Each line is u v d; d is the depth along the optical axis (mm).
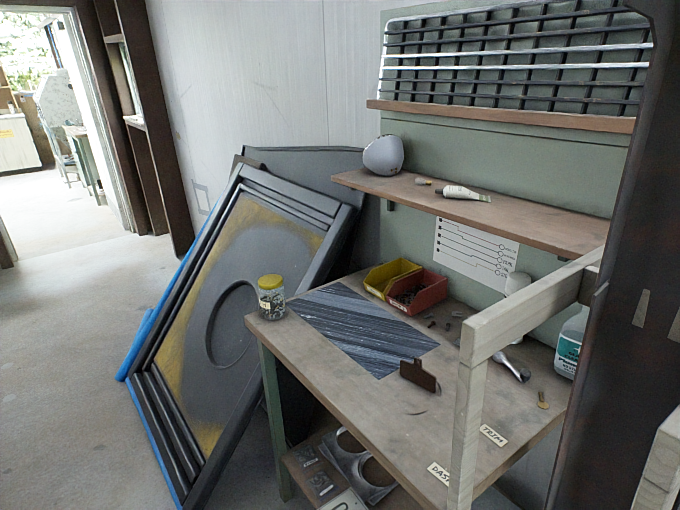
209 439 1784
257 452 2032
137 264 3957
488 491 1460
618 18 880
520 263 1219
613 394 757
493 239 1268
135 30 3341
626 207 612
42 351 2831
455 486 728
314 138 1969
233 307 2041
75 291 3544
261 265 1965
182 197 3949
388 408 1037
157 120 3625
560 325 1175
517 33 1046
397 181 1358
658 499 452
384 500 1514
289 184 1996
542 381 1099
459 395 652
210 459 1701
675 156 582
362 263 1949
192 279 2360
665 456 433
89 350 2814
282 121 2157
